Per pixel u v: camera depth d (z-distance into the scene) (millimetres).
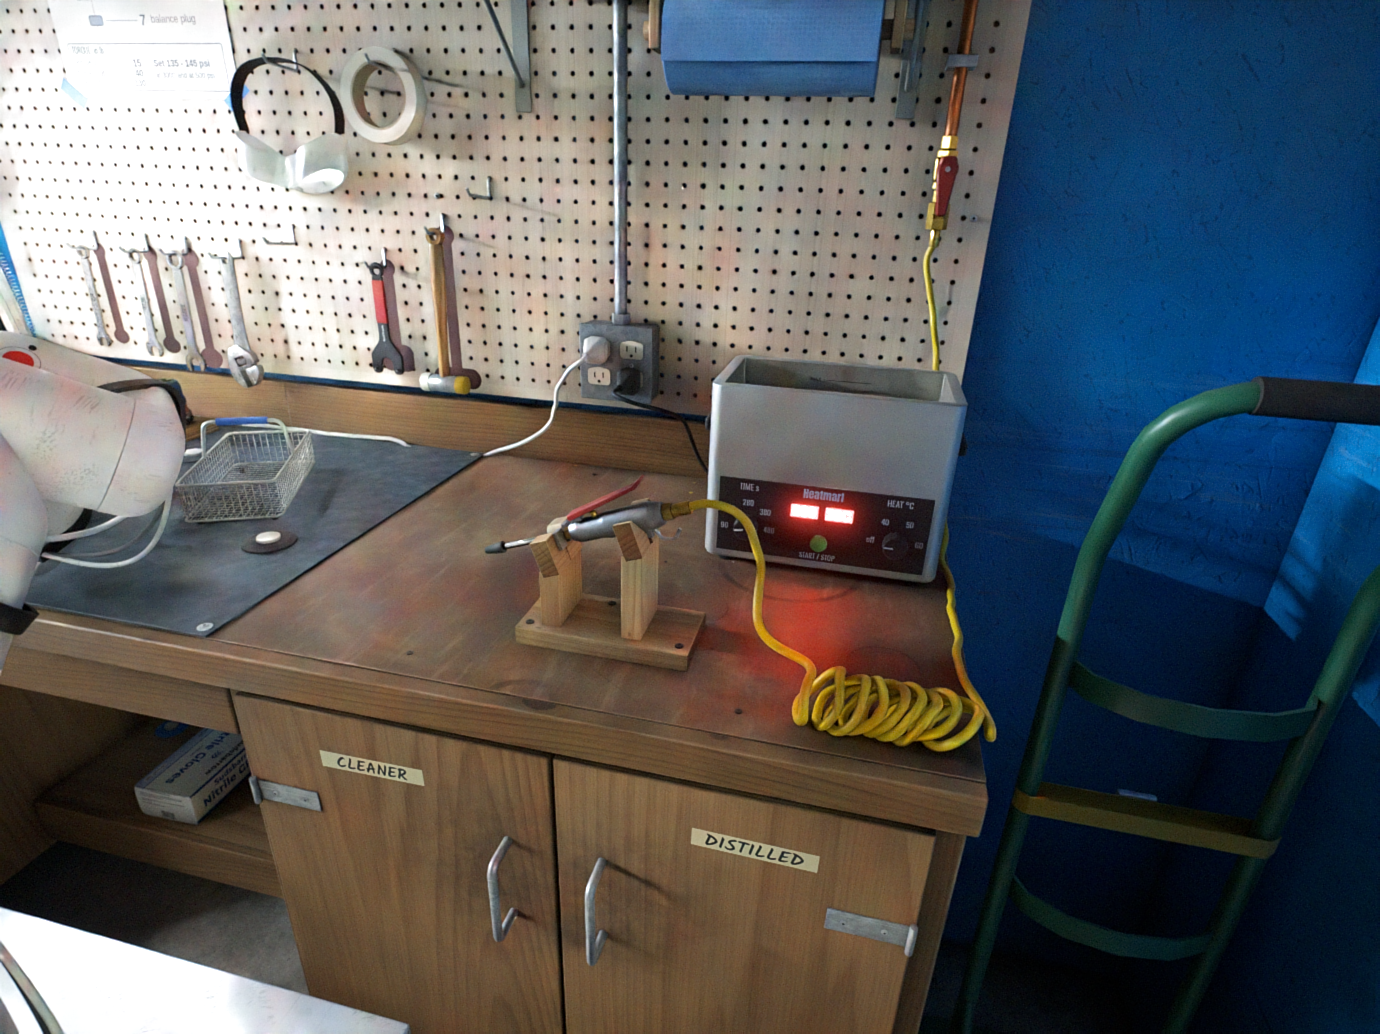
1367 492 872
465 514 998
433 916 787
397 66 972
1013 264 960
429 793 714
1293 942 900
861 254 973
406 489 1063
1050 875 1314
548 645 716
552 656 706
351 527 942
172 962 620
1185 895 1162
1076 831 1267
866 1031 700
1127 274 935
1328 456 951
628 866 689
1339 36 804
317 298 1182
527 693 654
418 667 684
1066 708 1183
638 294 1061
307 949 866
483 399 1203
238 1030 573
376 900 799
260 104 1082
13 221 1260
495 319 1126
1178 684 1125
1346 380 924
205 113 1107
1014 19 842
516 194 1047
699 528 982
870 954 661
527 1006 809
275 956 1371
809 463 815
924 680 691
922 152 913
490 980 807
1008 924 1378
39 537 445
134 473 519
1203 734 748
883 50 882
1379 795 794
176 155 1144
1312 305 903
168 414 548
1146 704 758
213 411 1318
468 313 1132
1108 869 1281
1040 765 860
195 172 1147
